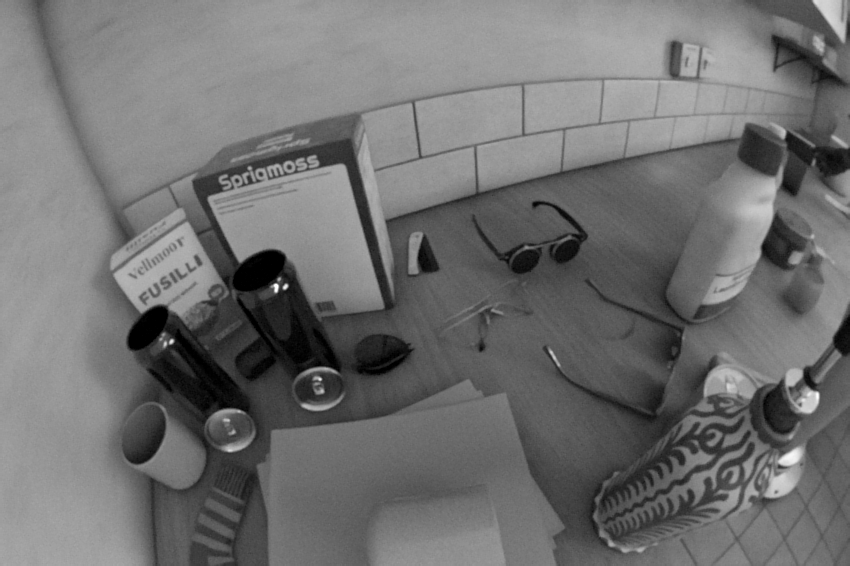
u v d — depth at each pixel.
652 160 0.717
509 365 0.385
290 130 0.362
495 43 0.476
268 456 0.302
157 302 0.357
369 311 0.466
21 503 0.100
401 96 0.491
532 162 0.644
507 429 0.287
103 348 0.318
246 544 0.255
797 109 0.906
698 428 0.142
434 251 0.544
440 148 0.563
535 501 0.237
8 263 0.169
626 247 0.503
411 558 0.158
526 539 0.215
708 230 0.308
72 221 0.295
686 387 0.323
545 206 0.602
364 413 0.362
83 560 0.135
